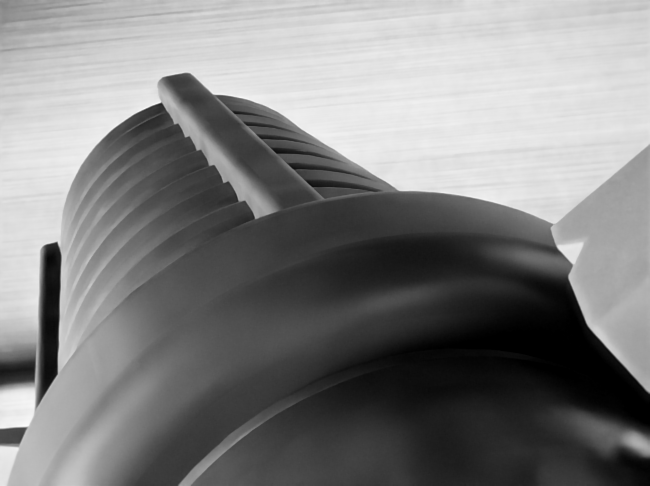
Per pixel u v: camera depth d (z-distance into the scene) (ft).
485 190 0.821
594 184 0.817
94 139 0.826
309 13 0.805
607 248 0.273
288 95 0.815
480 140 0.815
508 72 0.807
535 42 0.803
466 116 0.813
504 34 0.803
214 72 0.815
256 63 0.812
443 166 0.819
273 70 0.813
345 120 0.817
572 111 0.810
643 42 0.800
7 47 0.817
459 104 0.812
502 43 0.804
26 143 0.828
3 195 0.835
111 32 0.813
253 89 0.815
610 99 0.807
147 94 0.819
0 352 0.854
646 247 0.262
